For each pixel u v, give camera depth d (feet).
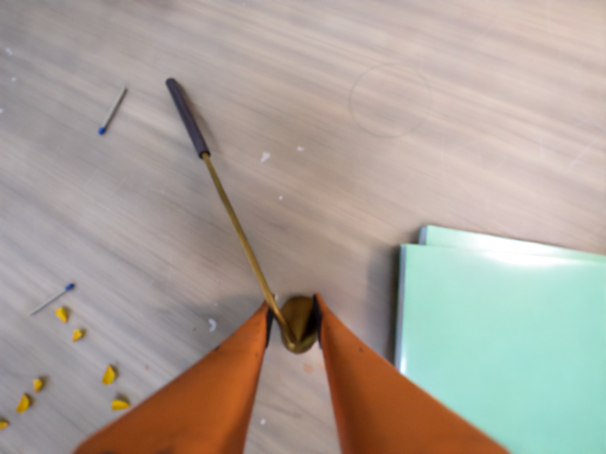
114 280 0.559
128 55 0.625
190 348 0.516
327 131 0.528
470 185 0.475
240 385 0.198
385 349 0.463
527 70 0.485
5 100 0.666
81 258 0.577
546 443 0.363
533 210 0.455
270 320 0.378
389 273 0.478
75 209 0.595
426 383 0.394
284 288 0.503
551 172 0.458
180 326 0.524
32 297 0.584
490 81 0.492
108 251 0.569
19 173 0.631
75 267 0.577
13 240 0.610
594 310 0.373
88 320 0.556
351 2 0.555
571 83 0.471
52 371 0.554
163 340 0.526
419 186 0.488
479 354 0.388
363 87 0.528
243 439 0.193
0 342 0.582
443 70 0.508
